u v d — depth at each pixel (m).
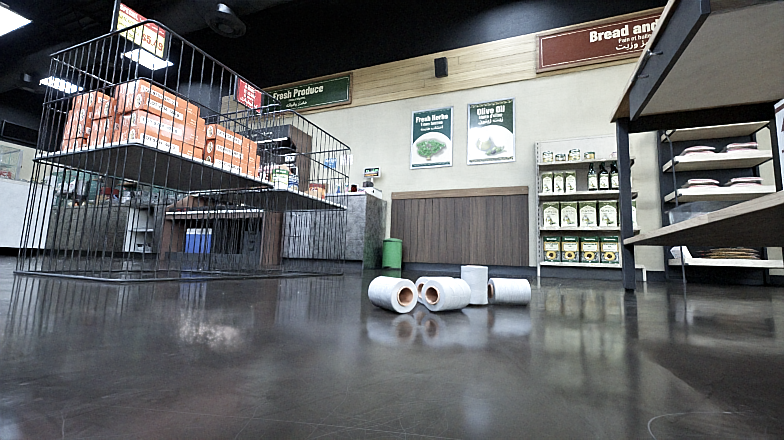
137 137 1.063
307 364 0.279
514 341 0.394
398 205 4.506
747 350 0.392
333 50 5.259
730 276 3.144
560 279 2.767
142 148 1.011
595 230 3.399
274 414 0.187
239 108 5.857
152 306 0.554
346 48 5.169
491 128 4.168
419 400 0.214
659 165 3.441
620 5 3.799
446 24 4.584
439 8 4.654
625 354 0.352
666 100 1.160
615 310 0.740
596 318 0.606
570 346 0.379
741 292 1.738
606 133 3.691
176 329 0.391
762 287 2.647
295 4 5.594
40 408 0.184
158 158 1.163
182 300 0.641
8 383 0.216
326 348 0.331
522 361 0.311
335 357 0.302
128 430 0.165
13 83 5.975
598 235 3.545
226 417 0.182
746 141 3.224
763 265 2.760
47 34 6.571
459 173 4.255
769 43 0.858
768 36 0.833
